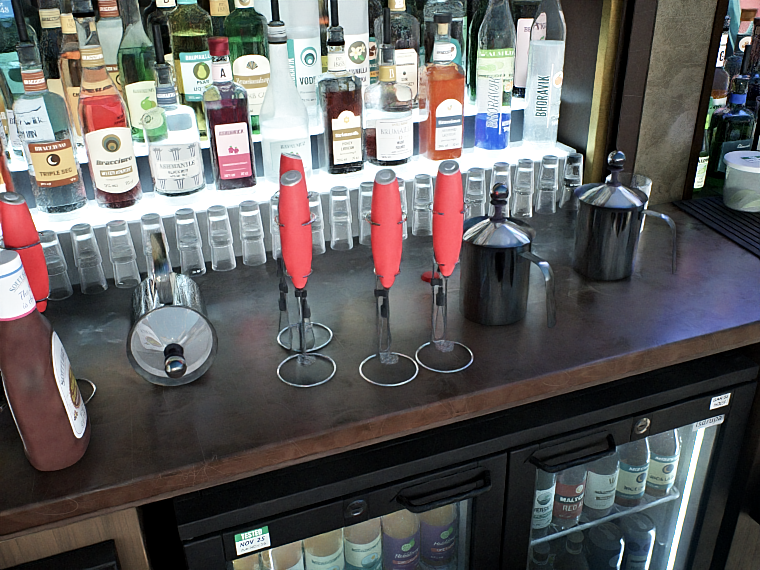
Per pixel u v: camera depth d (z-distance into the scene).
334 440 0.864
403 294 1.147
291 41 1.273
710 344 1.035
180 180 1.194
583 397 1.092
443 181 0.859
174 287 0.962
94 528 0.832
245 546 0.924
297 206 0.842
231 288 1.177
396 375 0.951
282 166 0.912
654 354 1.002
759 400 1.218
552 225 1.378
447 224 0.878
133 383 0.947
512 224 1.029
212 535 0.903
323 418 0.875
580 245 1.174
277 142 1.233
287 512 0.934
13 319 0.738
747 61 1.455
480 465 1.016
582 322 1.060
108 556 0.823
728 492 1.269
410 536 1.130
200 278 1.211
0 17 1.114
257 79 1.269
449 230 0.881
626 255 1.153
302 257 0.872
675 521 1.263
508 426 1.035
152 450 0.829
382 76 1.279
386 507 0.985
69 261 1.183
